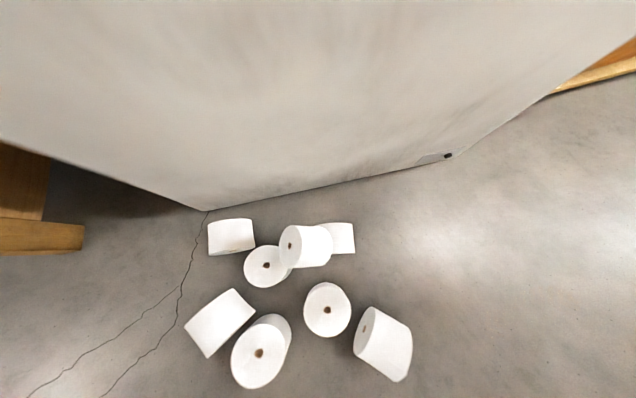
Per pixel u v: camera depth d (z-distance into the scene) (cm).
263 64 25.7
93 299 63.9
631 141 87.7
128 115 28.7
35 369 59.2
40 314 62.9
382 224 73.5
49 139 30.6
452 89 39.5
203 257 68.0
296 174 58.0
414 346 61.1
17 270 66.6
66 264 67.1
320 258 53.7
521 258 70.9
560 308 66.3
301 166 54.0
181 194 53.2
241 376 50.1
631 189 80.7
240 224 61.4
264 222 72.6
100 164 36.7
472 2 26.2
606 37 39.5
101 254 68.0
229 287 65.0
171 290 64.6
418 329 62.5
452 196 78.2
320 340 60.8
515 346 62.4
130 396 57.0
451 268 68.9
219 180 50.7
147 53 22.6
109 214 72.5
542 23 32.3
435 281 67.3
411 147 59.7
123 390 57.4
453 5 25.8
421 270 68.3
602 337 64.5
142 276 65.9
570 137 88.4
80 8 19.5
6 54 21.9
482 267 69.4
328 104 34.6
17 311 63.3
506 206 77.3
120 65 23.3
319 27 23.5
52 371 59.0
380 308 64.0
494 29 30.4
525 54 36.8
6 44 21.3
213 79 26.1
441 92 39.4
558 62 41.6
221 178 49.9
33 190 63.2
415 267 68.6
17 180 61.4
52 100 25.8
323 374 58.3
